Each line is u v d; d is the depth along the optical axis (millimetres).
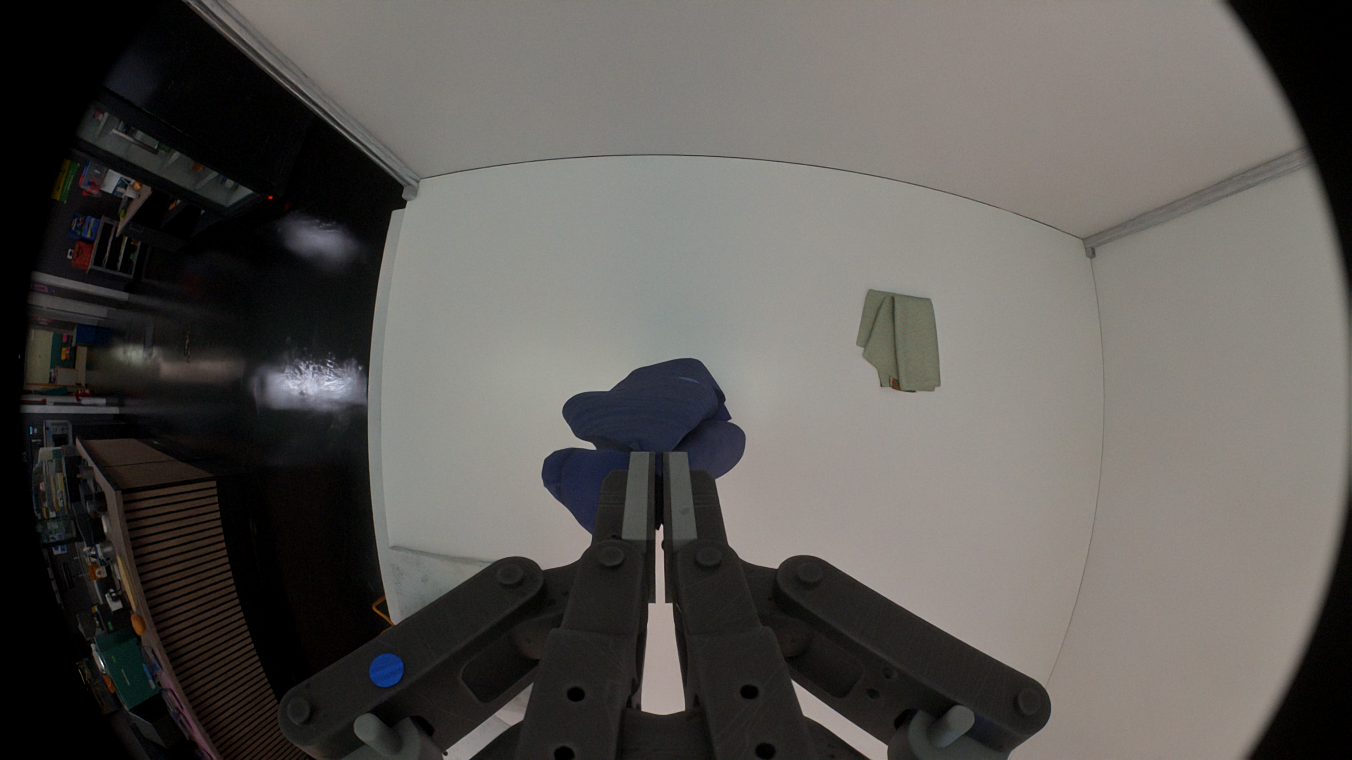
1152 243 367
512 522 503
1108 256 490
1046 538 525
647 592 79
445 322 507
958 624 517
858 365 520
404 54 250
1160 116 161
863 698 56
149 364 1167
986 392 525
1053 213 492
